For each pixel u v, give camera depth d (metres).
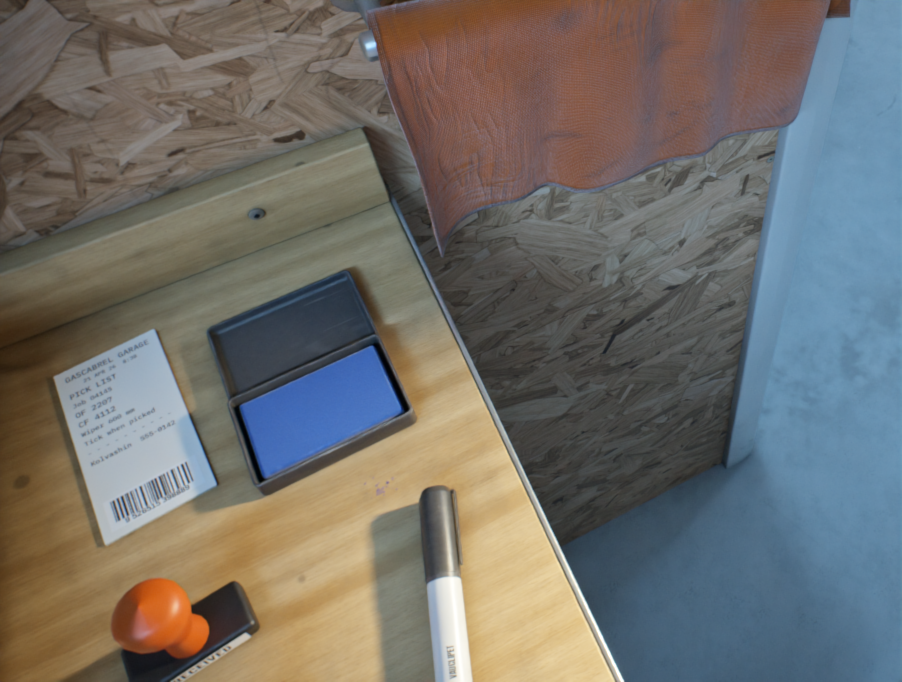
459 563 0.458
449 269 0.738
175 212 0.535
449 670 0.421
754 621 1.296
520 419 0.993
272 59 0.517
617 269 0.865
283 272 0.580
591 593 1.319
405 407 0.517
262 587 0.459
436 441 0.509
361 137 0.572
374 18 0.467
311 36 0.519
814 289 1.649
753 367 1.180
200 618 0.431
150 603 0.391
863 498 1.409
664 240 0.869
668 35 0.568
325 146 0.567
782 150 0.836
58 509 0.483
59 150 0.492
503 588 0.460
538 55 0.523
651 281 0.914
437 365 0.539
